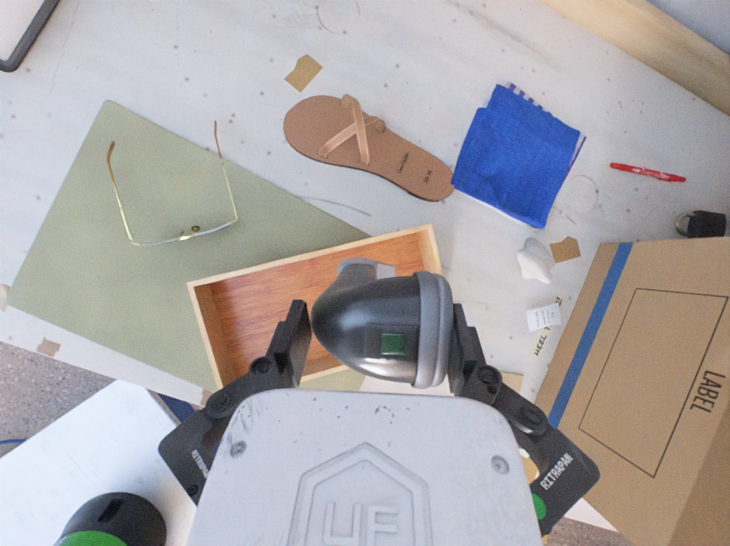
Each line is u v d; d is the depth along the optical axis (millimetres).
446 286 159
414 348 158
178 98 405
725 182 522
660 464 312
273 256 427
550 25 466
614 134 489
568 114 477
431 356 157
